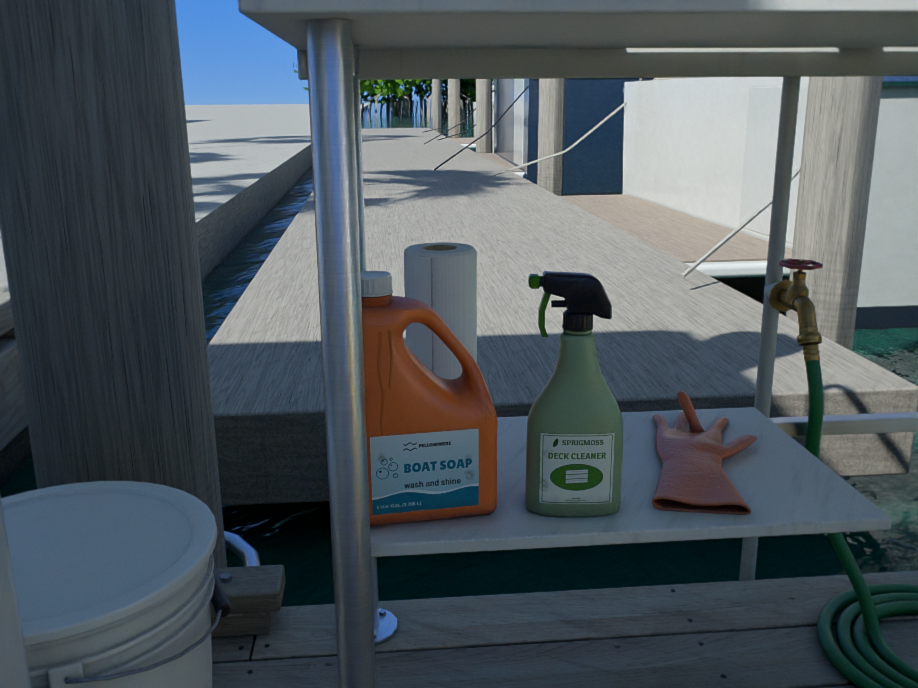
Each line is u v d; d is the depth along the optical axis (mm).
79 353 1382
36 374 1414
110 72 1299
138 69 1327
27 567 857
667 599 1461
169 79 1388
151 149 1365
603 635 1365
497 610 1433
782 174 1389
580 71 1297
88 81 1287
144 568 853
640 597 1467
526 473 1025
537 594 1479
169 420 1469
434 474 981
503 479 1116
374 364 938
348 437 876
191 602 861
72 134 1297
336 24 774
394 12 730
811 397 1311
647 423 1303
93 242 1342
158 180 1384
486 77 1288
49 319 1372
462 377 1016
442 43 1129
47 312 1370
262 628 1367
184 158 1449
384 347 937
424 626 1392
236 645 1348
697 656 1311
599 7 742
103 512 970
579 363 973
